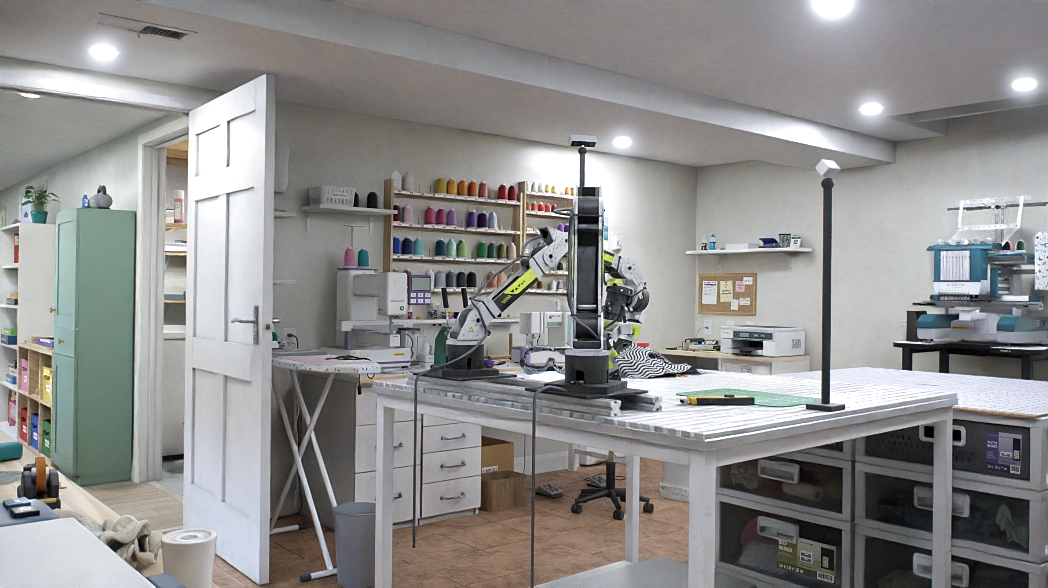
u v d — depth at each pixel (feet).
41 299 20.667
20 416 20.277
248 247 11.498
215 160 12.576
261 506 10.955
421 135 16.206
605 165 19.342
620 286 7.743
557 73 11.584
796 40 10.653
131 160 17.336
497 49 10.927
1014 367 15.764
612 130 14.404
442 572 11.603
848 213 18.302
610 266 7.780
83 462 16.337
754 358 18.225
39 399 18.469
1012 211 15.827
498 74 10.938
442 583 11.165
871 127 16.081
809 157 16.953
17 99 14.541
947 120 16.741
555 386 5.936
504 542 13.031
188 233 13.369
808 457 8.583
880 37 10.479
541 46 11.060
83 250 16.330
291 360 11.844
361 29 9.682
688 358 21.015
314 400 14.137
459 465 14.158
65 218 16.914
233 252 11.939
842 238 18.400
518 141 17.720
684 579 7.314
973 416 7.394
